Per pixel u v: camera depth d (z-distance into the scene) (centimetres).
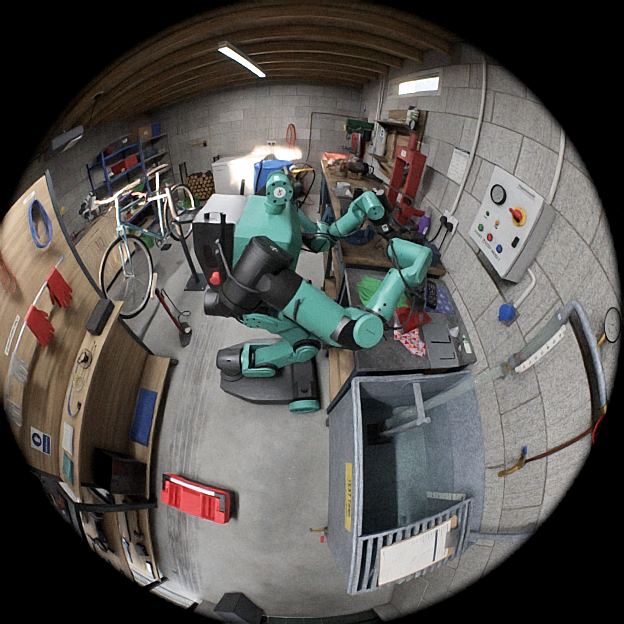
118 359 98.9
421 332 77.4
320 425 130.1
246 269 39.5
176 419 121.1
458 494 49.0
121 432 86.4
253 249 37.9
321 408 137.7
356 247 100.8
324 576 51.0
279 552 66.9
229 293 41.8
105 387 81.6
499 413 49.0
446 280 98.1
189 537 61.9
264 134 264.8
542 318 34.8
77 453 30.7
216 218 46.5
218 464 106.4
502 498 24.8
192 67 62.2
